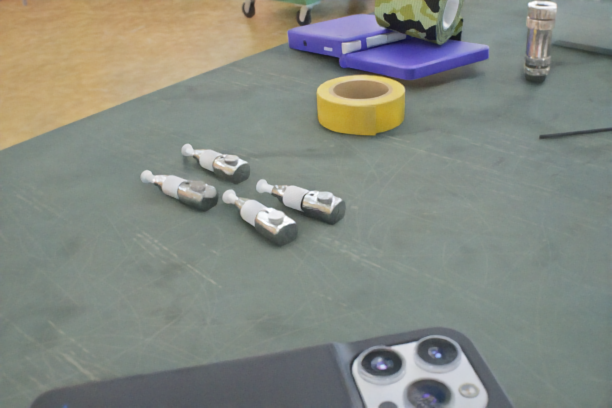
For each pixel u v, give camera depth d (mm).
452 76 490
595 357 228
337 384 202
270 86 488
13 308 270
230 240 308
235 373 208
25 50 3642
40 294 277
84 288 280
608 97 442
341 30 535
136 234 316
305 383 203
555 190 334
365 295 267
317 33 534
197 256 298
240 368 210
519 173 352
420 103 445
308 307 262
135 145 408
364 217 320
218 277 283
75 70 3245
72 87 3018
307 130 414
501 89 462
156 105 466
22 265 297
